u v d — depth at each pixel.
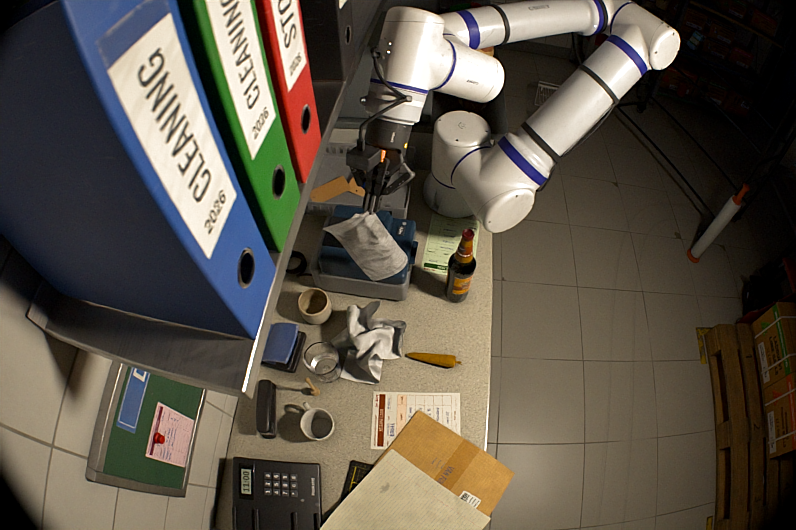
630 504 1.358
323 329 1.078
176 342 0.349
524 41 3.256
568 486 1.445
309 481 0.829
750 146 2.794
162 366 0.334
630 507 1.350
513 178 0.987
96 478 0.388
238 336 0.351
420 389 0.988
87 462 0.396
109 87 0.139
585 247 2.134
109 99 0.142
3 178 0.189
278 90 0.354
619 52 0.818
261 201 0.344
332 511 0.810
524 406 1.666
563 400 1.672
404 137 0.684
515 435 1.594
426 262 1.194
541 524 1.358
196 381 0.329
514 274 2.043
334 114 0.543
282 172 0.384
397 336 1.064
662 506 1.324
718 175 2.520
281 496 0.789
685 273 2.029
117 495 0.450
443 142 1.087
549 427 1.605
